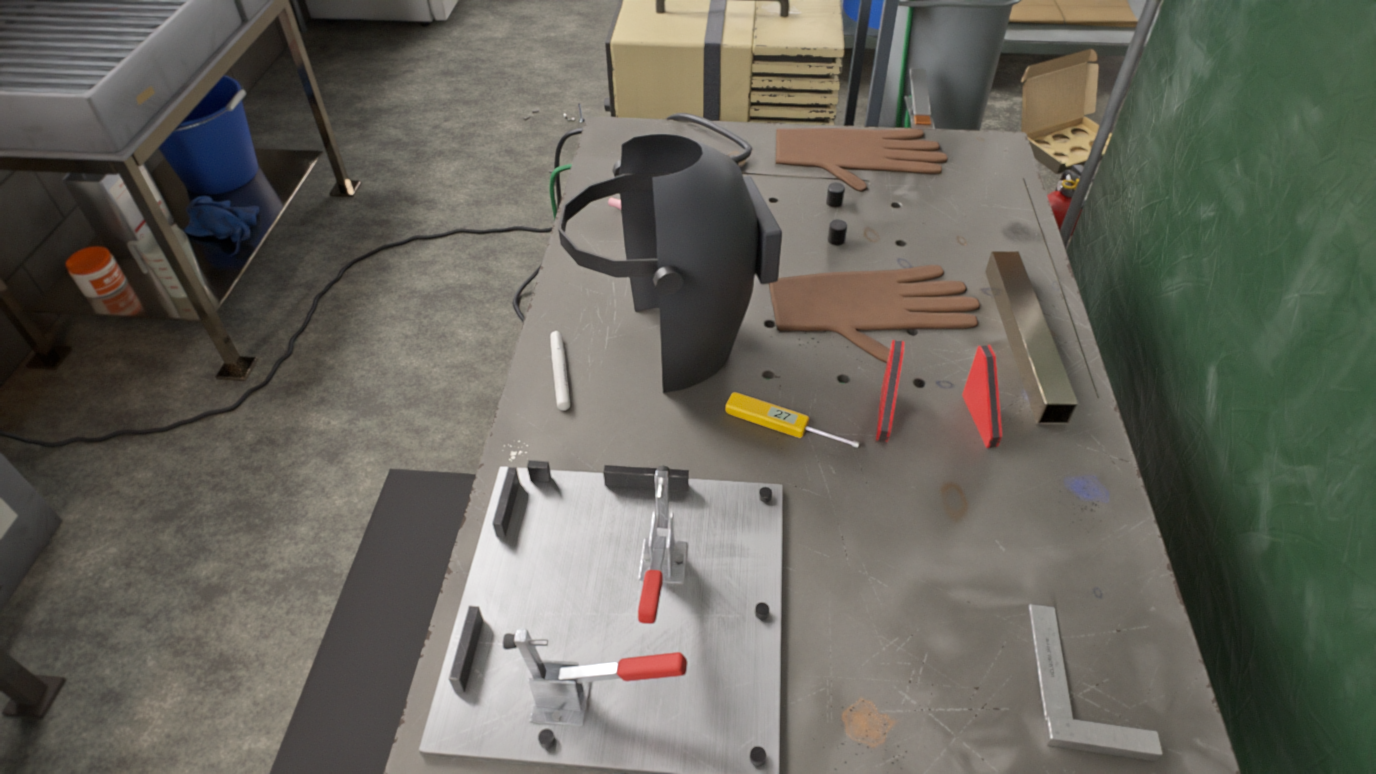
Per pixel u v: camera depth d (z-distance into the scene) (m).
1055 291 1.333
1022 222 1.451
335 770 1.664
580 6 3.927
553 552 1.013
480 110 3.320
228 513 2.073
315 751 1.689
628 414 1.172
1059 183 2.220
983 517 1.055
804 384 1.207
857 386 1.203
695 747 0.860
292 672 1.802
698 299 1.060
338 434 2.236
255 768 1.671
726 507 1.053
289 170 2.764
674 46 1.825
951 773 0.853
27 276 2.427
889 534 1.040
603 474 1.059
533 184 2.984
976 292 1.333
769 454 1.124
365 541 2.012
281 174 2.749
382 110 3.327
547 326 1.291
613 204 1.470
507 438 1.146
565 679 0.843
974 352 1.246
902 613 0.970
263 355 2.433
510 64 3.565
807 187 1.526
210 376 2.380
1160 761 0.859
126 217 2.385
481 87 3.439
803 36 1.835
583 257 1.041
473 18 3.855
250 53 3.428
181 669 1.809
